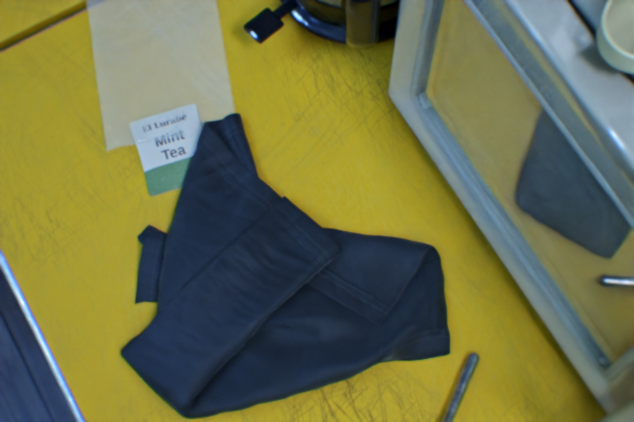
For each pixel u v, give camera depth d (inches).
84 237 35.04
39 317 34.07
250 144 36.12
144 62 37.41
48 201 35.55
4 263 38.24
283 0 37.58
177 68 37.28
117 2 38.35
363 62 37.16
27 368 70.61
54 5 38.10
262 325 33.05
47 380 70.26
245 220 34.37
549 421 32.40
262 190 35.01
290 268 33.72
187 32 37.81
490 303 33.83
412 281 34.03
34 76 37.32
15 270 34.68
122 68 37.34
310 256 33.87
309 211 35.16
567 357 33.12
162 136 36.15
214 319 33.01
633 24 23.56
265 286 33.49
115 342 33.70
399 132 36.13
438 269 34.03
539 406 32.58
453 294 33.97
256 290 33.44
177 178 35.62
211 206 34.77
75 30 37.97
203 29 37.83
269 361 32.84
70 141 36.35
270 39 37.60
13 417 69.42
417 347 33.00
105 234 35.06
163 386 32.54
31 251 34.91
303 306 33.33
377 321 33.32
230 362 33.02
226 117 36.01
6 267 38.18
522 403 32.63
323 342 33.00
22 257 34.84
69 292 34.36
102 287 34.39
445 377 32.99
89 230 35.13
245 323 32.85
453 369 33.08
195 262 33.73
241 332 32.74
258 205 34.72
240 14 38.02
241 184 35.27
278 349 33.06
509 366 33.06
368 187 35.41
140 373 32.96
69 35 37.90
